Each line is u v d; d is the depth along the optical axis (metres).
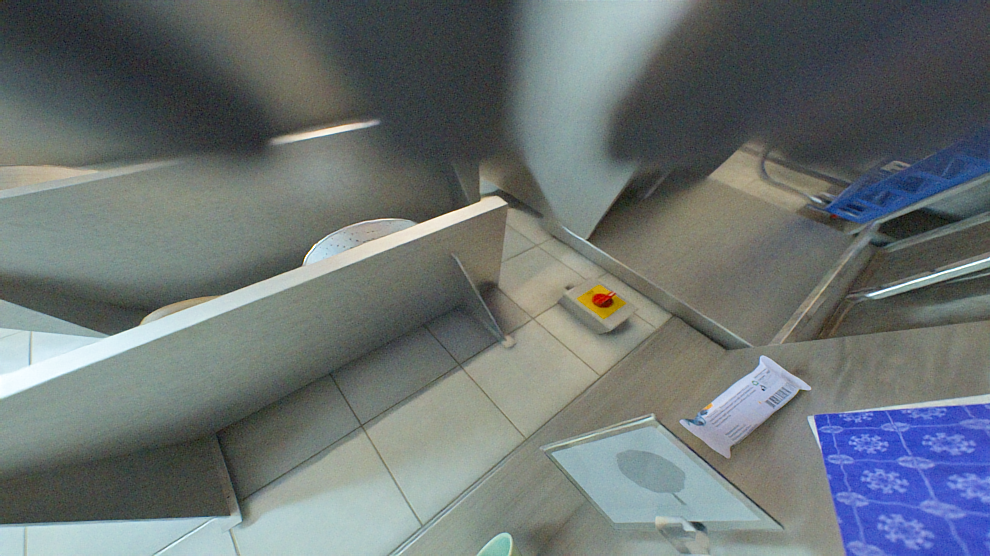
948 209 0.560
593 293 0.497
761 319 0.488
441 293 0.424
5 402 0.162
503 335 0.472
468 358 0.474
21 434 0.189
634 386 0.441
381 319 0.377
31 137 0.670
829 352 0.319
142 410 0.244
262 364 0.296
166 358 0.207
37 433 0.197
